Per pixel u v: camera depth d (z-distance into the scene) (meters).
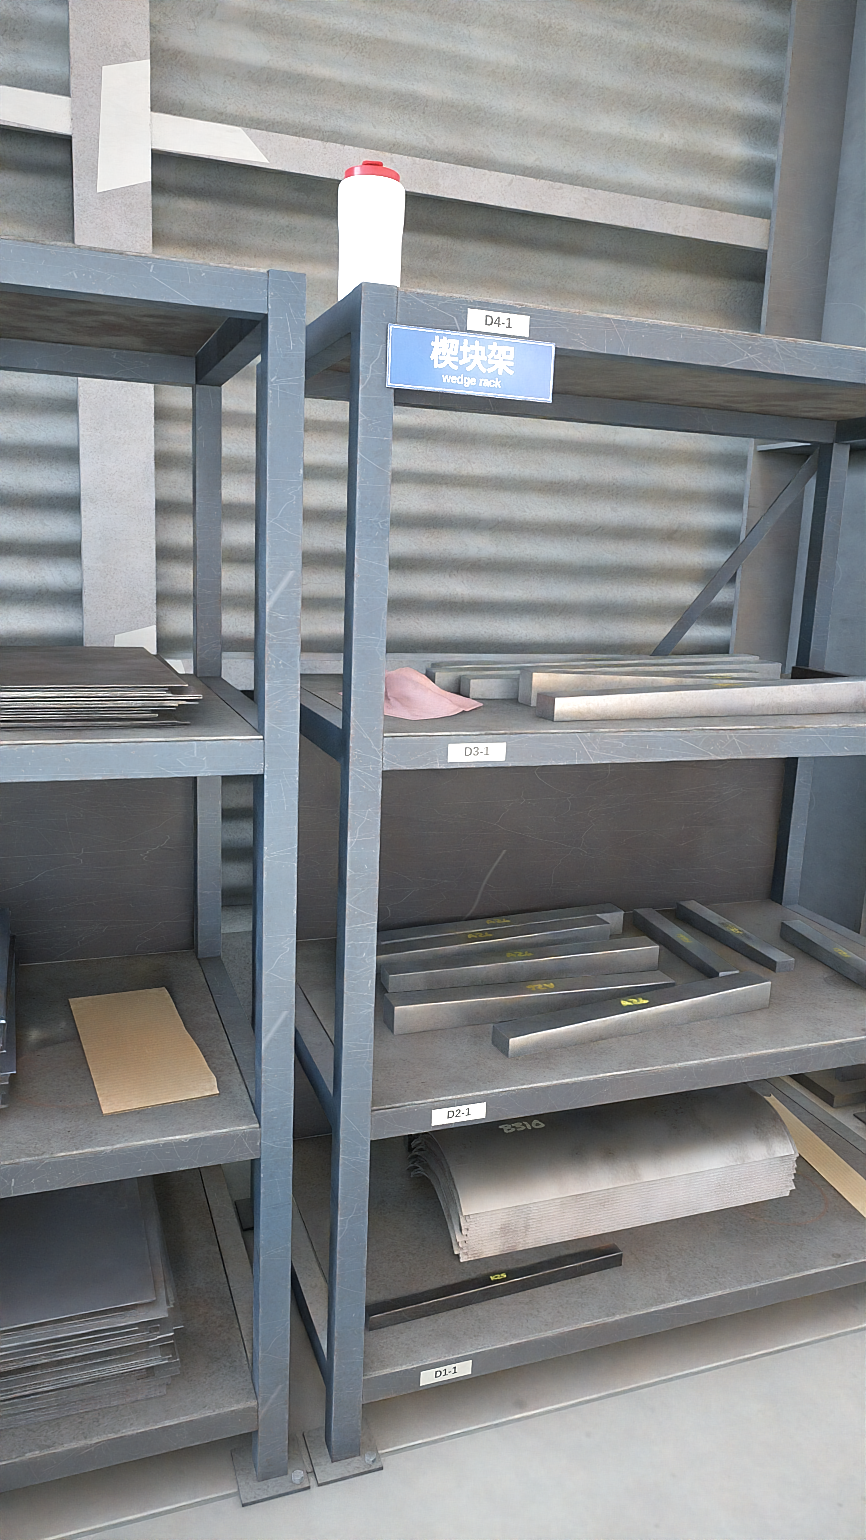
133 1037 1.499
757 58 2.741
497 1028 1.516
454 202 2.546
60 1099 1.332
